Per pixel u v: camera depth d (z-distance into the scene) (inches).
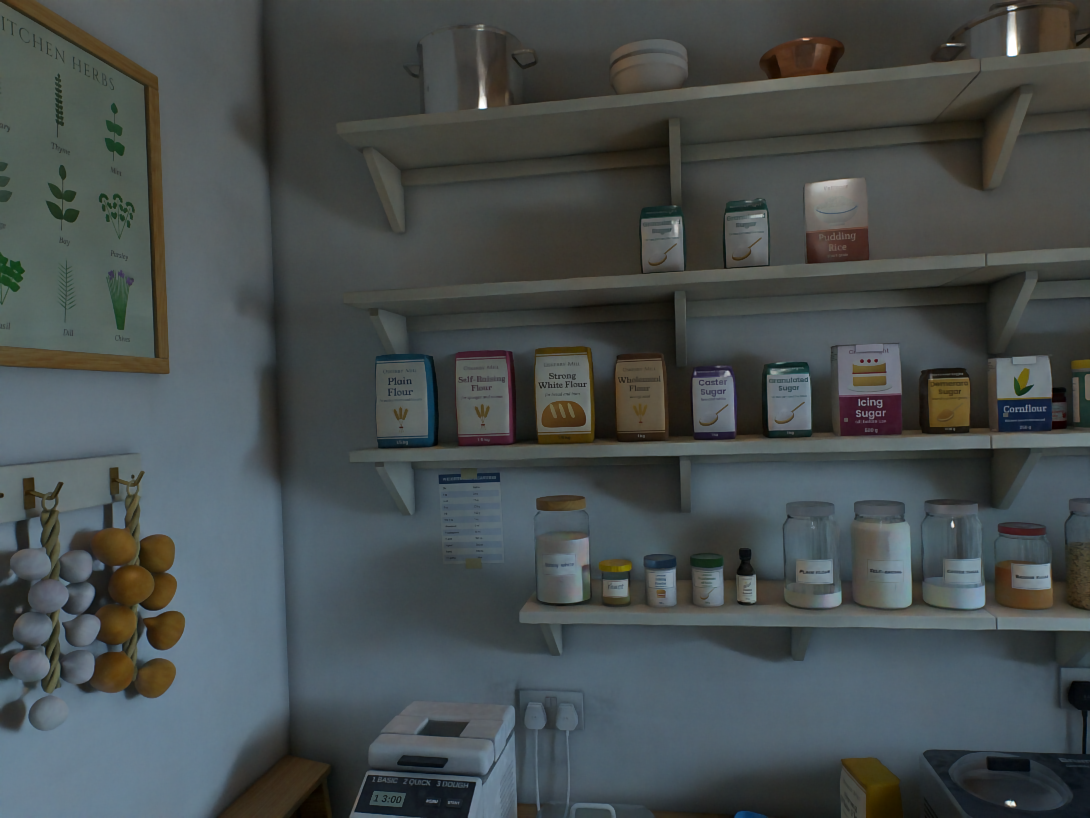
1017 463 57.32
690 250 66.10
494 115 57.84
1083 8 60.77
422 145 63.15
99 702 49.33
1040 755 56.53
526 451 57.83
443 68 59.24
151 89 55.06
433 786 54.06
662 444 56.16
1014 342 61.98
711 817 65.72
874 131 62.75
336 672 72.08
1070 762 55.33
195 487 59.85
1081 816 48.35
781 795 65.55
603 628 67.85
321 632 72.27
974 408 62.55
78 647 47.77
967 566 54.12
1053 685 61.90
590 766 68.23
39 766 44.61
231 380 65.17
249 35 69.77
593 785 68.22
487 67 59.17
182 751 57.29
